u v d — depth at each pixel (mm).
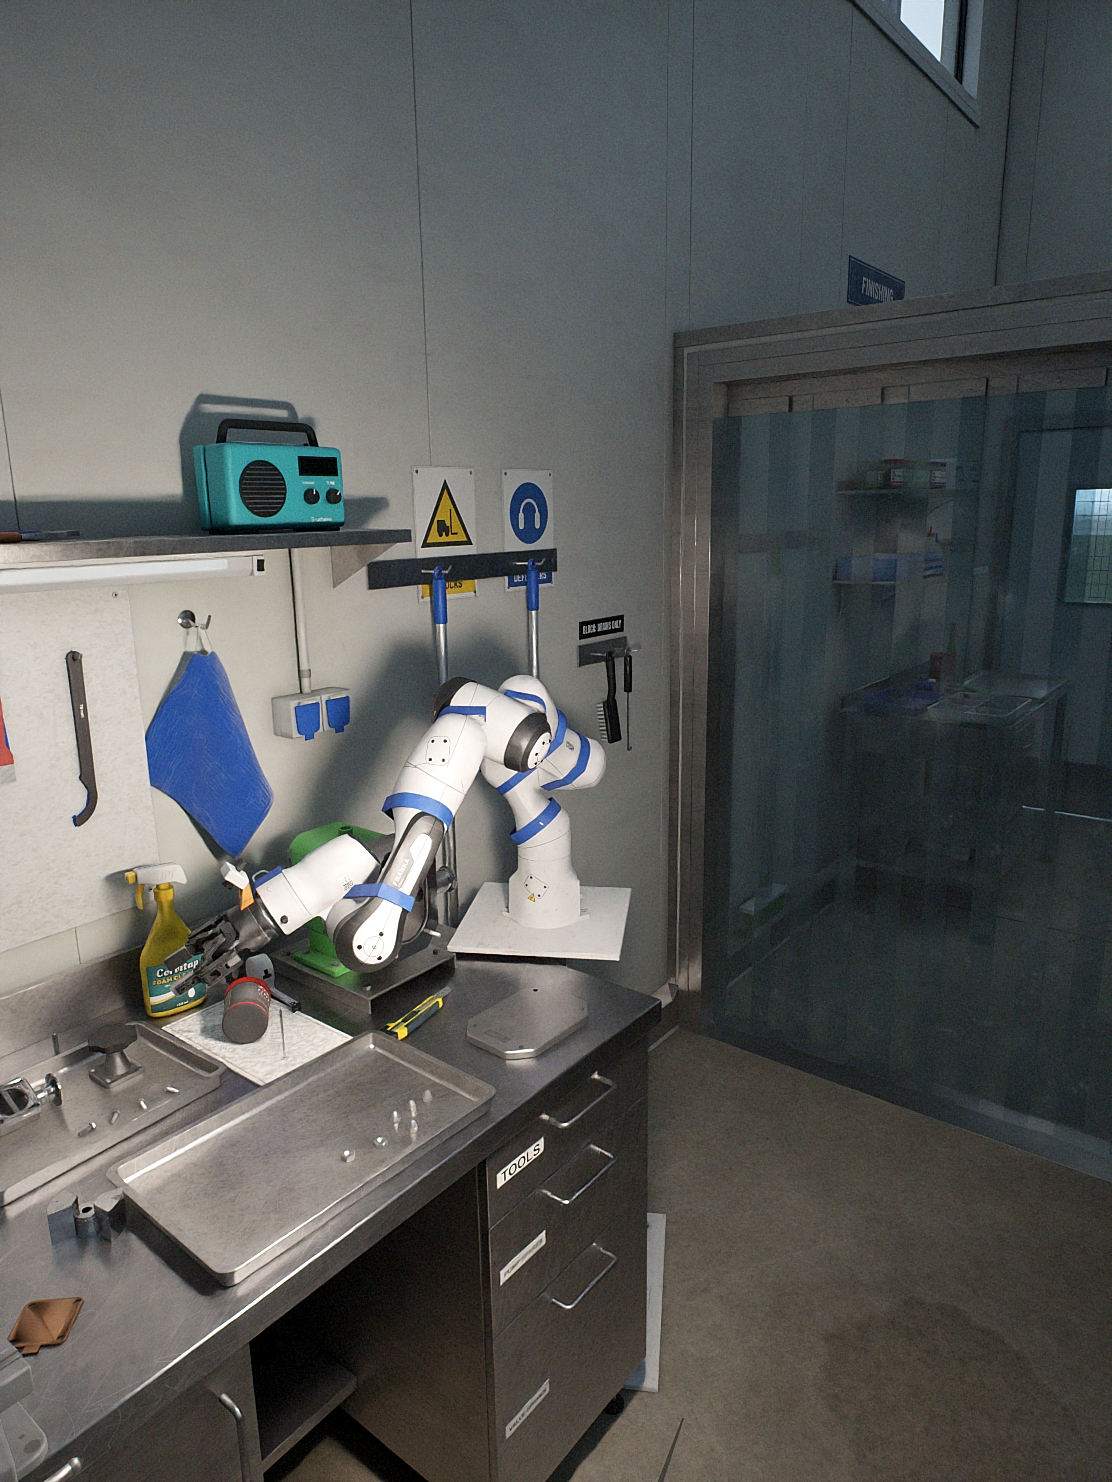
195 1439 1065
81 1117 1411
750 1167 2636
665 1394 1967
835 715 4249
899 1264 2291
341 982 1746
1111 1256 2302
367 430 2028
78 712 1607
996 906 4296
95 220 1547
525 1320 1550
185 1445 1055
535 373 2417
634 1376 1995
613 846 2978
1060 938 3971
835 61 3459
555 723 1770
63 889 1633
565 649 2660
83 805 1642
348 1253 1185
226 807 1789
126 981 1735
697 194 2880
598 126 2485
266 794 1819
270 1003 1728
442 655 2197
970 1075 3037
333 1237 1173
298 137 1812
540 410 2450
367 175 1945
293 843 1818
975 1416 1907
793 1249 2343
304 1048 1581
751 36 3001
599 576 2740
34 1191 1264
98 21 1512
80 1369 998
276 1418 1678
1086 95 4830
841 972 3720
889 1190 2537
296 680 1968
